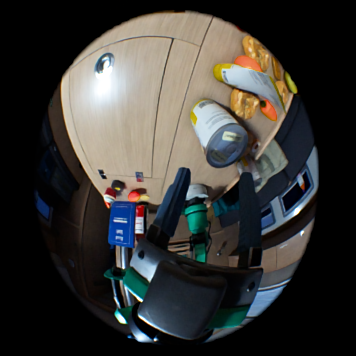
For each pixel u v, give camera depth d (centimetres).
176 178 8.3
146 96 13.4
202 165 30.9
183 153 26.1
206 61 8.5
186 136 21.8
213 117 10.5
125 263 59.3
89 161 21.5
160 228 5.7
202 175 35.5
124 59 6.2
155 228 5.7
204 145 12.0
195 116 14.4
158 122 18.2
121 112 14.5
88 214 78.9
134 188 37.2
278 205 58.2
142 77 10.3
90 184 93.5
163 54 7.5
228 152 12.3
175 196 7.2
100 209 106.7
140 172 29.8
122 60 6.2
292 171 26.2
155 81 11.5
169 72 10.4
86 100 8.5
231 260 84.5
